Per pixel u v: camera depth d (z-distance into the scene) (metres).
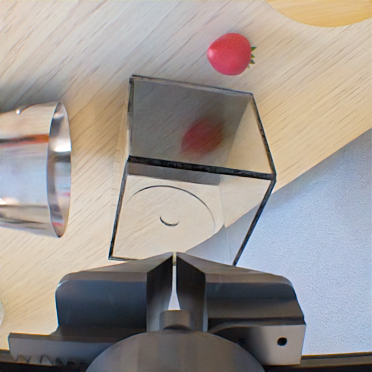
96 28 0.263
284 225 0.383
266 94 0.303
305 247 0.356
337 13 0.254
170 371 0.112
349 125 0.324
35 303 0.447
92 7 0.254
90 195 0.353
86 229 0.378
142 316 0.153
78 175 0.339
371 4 0.251
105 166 0.335
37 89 0.287
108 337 0.149
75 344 0.140
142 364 0.115
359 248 0.322
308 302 0.329
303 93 0.304
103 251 0.398
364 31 0.274
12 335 0.140
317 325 0.314
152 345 0.122
